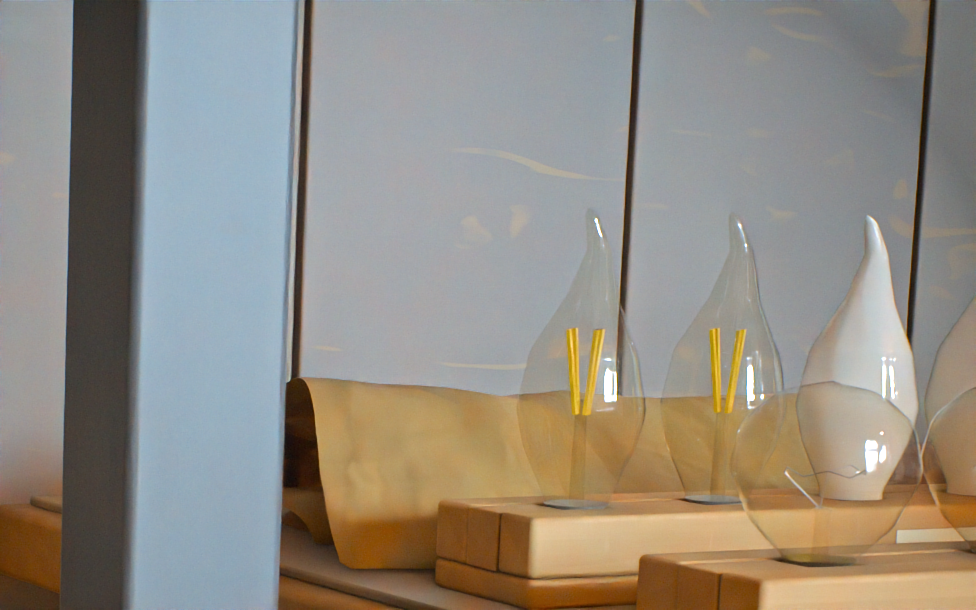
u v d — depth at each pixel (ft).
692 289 3.980
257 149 2.152
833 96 4.037
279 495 2.212
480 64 3.763
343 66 3.671
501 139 3.797
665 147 3.920
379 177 3.722
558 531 2.473
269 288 2.177
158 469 2.159
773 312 4.052
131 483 2.153
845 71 4.039
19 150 3.485
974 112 4.158
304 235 3.689
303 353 3.714
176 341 2.148
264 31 2.138
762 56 3.969
